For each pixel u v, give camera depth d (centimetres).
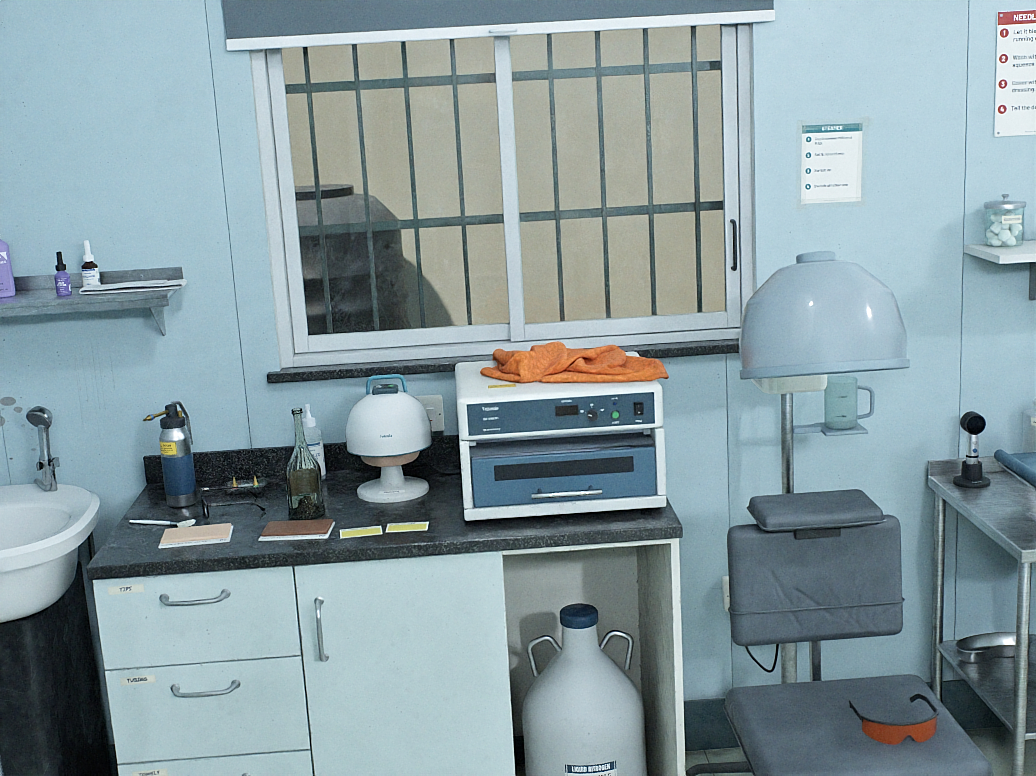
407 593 281.6
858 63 321.2
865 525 280.5
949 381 340.7
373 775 290.7
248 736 286.9
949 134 326.4
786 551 286.0
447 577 281.3
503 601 283.2
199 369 329.0
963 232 332.5
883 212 329.8
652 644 324.9
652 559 314.9
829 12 318.1
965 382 341.0
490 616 283.8
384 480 311.7
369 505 305.1
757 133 323.7
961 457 345.5
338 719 287.2
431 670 285.8
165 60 312.0
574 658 313.6
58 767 306.7
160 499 318.5
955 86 323.8
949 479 339.0
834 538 286.2
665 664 304.6
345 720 287.3
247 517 301.4
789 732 266.5
